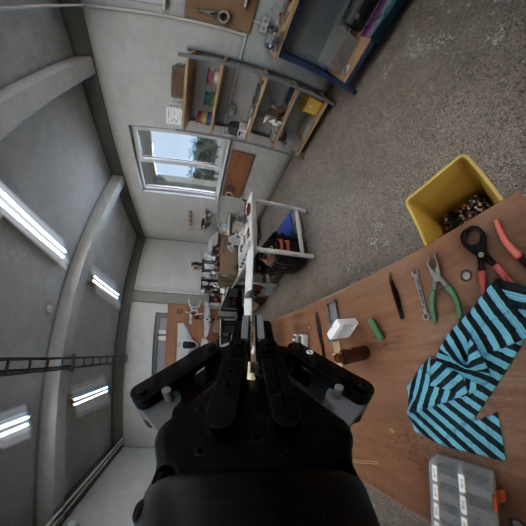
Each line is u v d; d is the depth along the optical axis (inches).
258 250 71.67
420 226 23.47
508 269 7.20
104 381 106.77
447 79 23.62
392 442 12.62
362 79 49.13
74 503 40.72
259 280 133.43
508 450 4.97
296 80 65.86
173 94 59.63
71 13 27.41
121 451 93.70
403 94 35.33
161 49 48.51
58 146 51.18
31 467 32.98
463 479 5.88
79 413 70.86
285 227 97.01
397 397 13.73
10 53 19.92
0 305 34.96
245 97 74.72
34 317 50.31
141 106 69.73
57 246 62.19
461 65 20.06
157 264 175.44
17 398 36.30
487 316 7.94
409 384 12.91
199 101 73.92
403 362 14.10
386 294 17.25
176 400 3.05
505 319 6.88
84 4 26.54
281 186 125.31
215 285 141.14
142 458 91.71
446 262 11.53
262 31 46.64
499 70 14.61
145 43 44.80
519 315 6.15
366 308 19.67
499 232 7.54
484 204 19.11
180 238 190.45
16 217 37.59
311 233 84.61
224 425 2.19
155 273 171.33
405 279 15.25
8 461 26.11
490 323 7.74
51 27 25.99
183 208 149.13
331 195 70.96
